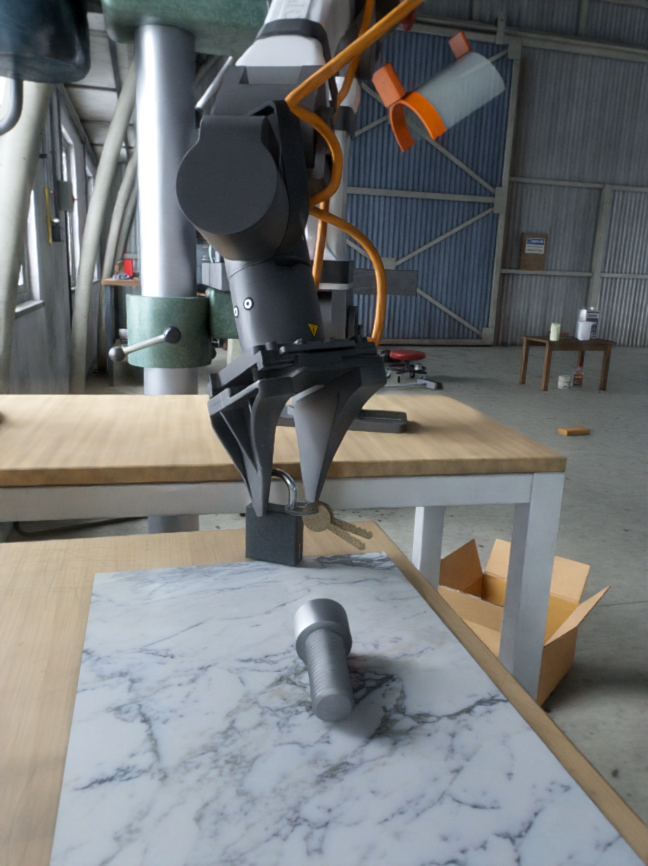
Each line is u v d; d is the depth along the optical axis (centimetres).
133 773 27.5
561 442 421.3
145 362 96.2
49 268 376.9
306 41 46.7
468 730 30.9
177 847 24.1
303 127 42.4
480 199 910.4
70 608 40.7
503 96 890.7
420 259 916.0
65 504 56.3
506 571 188.0
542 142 935.0
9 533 250.3
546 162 943.8
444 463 62.2
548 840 25.0
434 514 95.8
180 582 44.2
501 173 915.4
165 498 57.9
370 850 24.3
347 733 30.4
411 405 86.6
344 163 65.3
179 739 29.6
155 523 104.4
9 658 35.4
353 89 62.4
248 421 44.7
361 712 31.9
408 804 26.5
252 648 36.9
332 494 60.9
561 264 987.4
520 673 69.7
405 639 38.4
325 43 48.5
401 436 70.1
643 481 345.7
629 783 137.6
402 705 32.5
